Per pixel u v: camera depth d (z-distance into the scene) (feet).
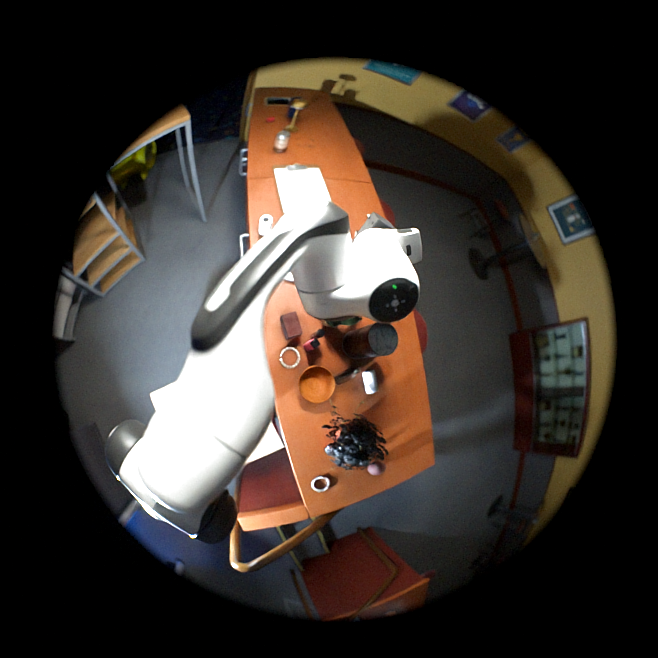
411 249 1.220
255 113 2.625
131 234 3.469
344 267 0.951
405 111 4.333
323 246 0.839
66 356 2.556
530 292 8.697
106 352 3.253
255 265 0.658
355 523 5.817
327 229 0.803
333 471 2.445
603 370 4.384
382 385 2.778
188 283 4.185
